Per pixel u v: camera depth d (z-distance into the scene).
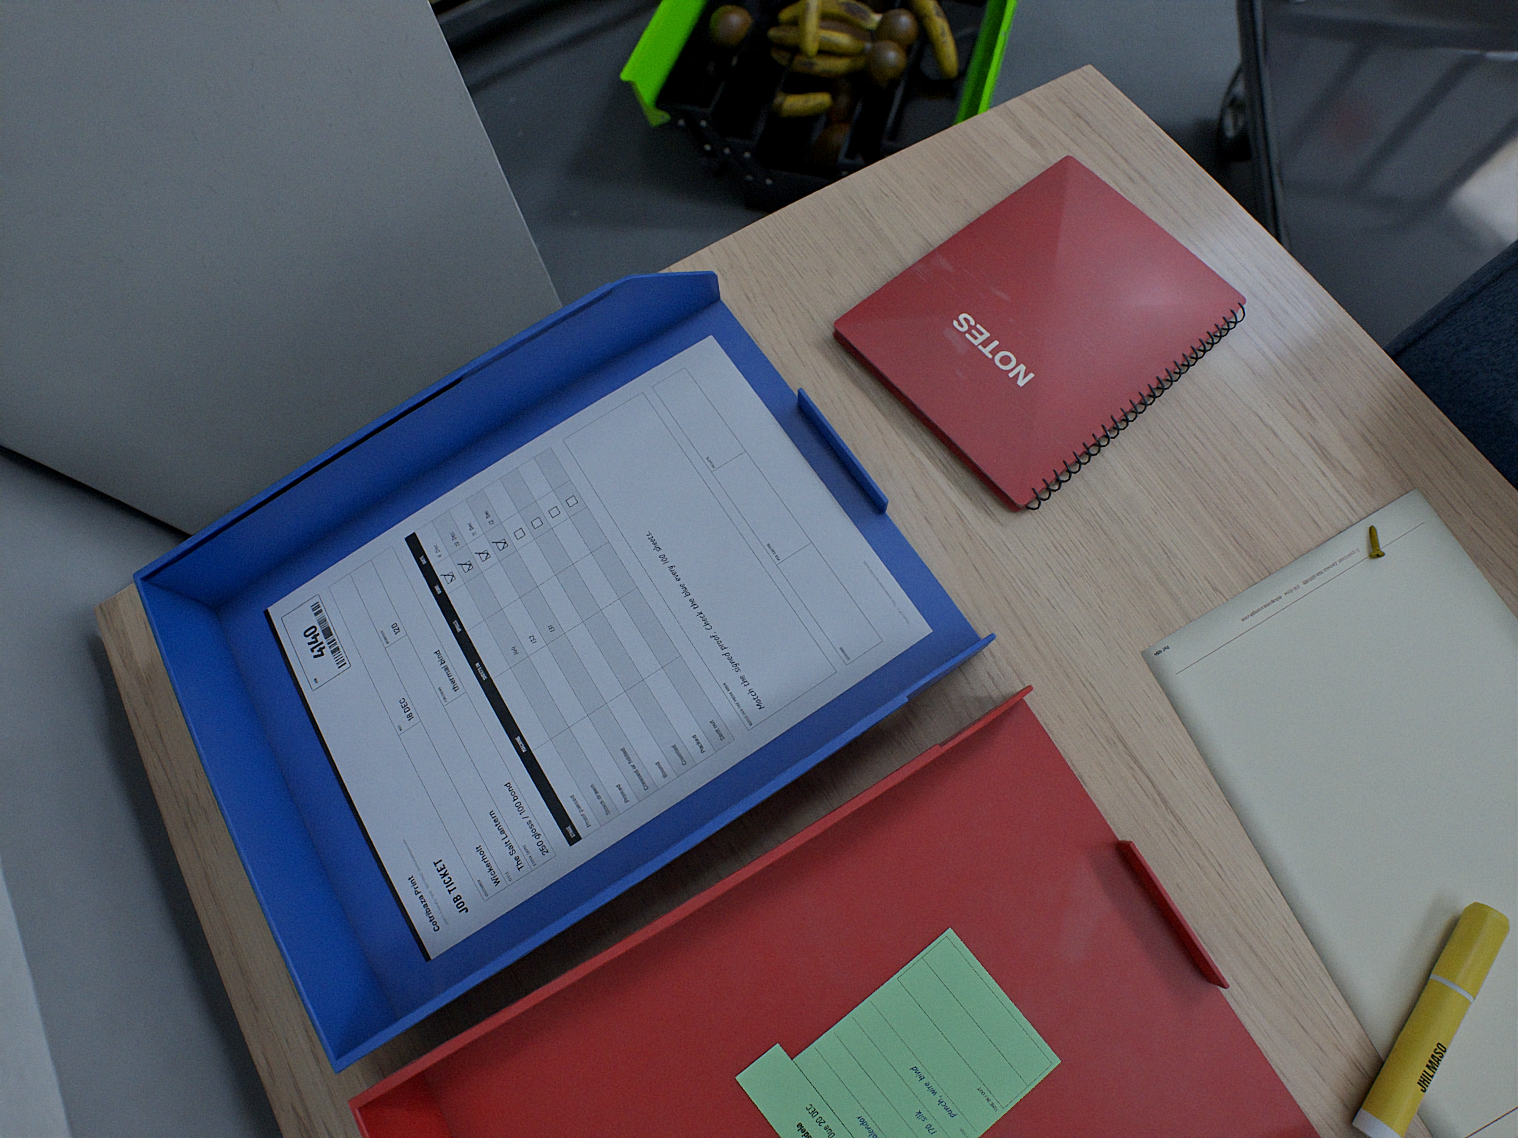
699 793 0.381
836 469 0.430
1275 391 0.445
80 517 0.486
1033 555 0.418
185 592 0.388
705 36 1.329
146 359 0.444
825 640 0.402
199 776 0.390
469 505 0.428
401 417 0.386
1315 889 0.362
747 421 0.440
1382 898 0.359
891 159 0.502
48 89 0.315
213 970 0.384
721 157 1.292
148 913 0.366
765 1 1.285
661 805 0.379
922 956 0.355
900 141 1.232
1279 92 1.099
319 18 0.350
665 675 0.398
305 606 0.413
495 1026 0.298
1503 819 0.368
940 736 0.390
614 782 0.383
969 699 0.396
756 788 0.381
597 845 0.374
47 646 0.400
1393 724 0.385
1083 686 0.396
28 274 0.368
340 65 0.374
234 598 0.416
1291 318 0.461
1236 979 0.351
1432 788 0.374
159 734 0.397
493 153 0.473
